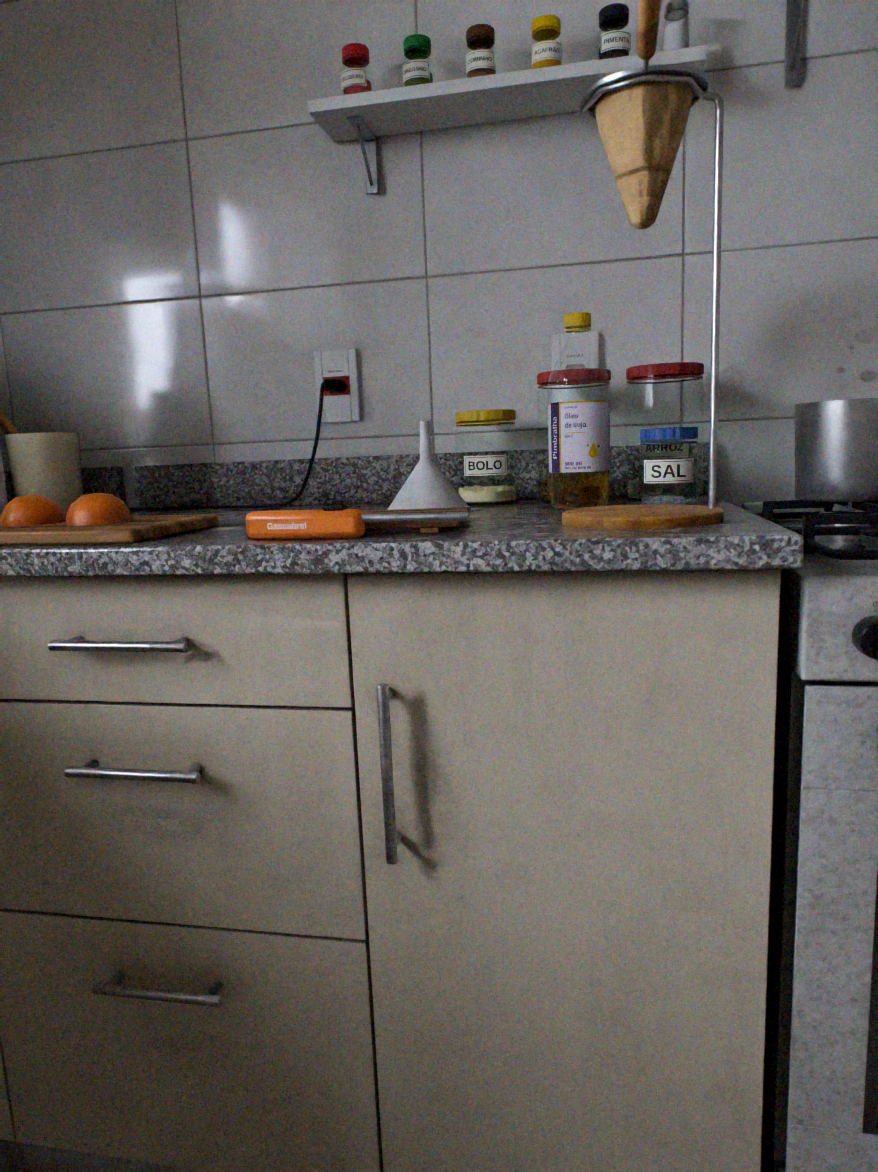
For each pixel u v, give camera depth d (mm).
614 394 1276
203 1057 960
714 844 788
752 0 1144
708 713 767
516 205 1256
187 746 888
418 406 1343
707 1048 828
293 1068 937
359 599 817
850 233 1171
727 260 1210
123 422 1454
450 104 1163
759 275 1205
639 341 1255
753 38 1152
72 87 1364
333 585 820
